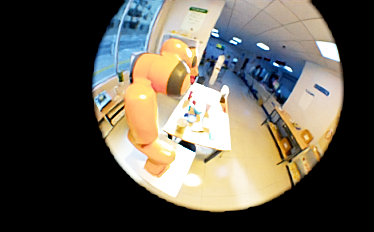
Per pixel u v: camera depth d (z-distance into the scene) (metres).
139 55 0.168
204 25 1.628
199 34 1.718
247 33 3.151
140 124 0.131
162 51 0.224
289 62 3.397
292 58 2.638
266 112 3.275
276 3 0.703
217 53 8.784
